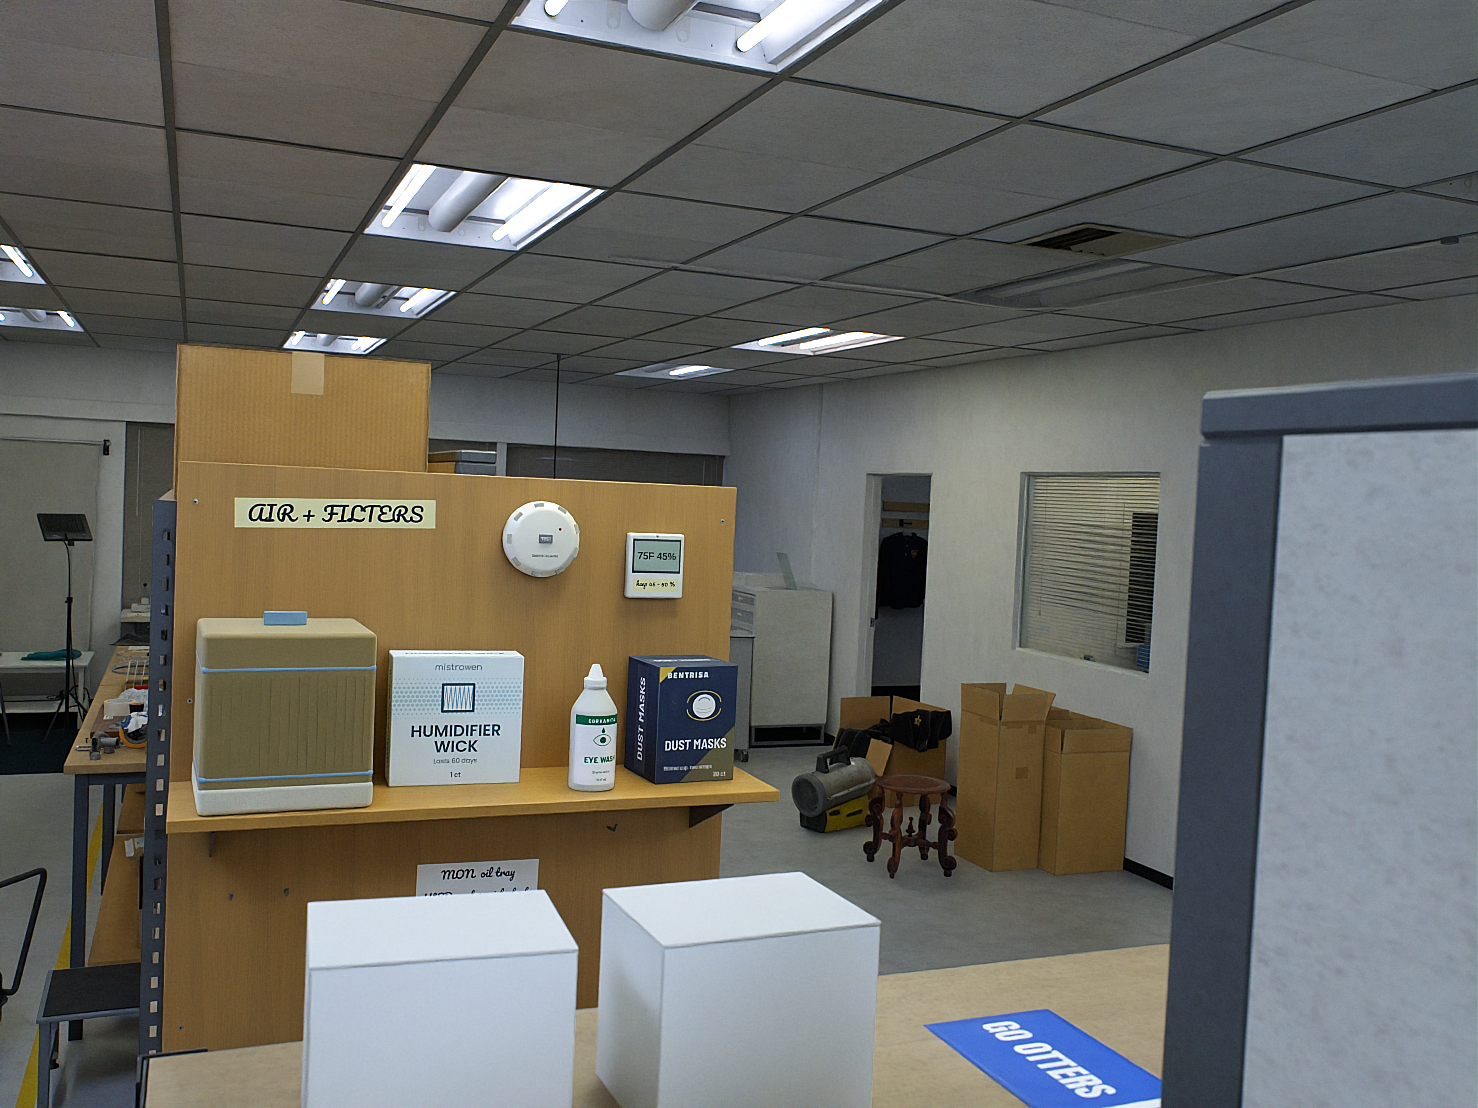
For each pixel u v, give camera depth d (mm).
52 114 3375
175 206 4468
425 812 1881
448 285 6008
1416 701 458
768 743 9754
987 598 8029
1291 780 509
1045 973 980
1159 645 6593
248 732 1793
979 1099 767
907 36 2534
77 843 4182
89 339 9375
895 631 12711
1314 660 500
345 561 2049
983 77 2756
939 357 8006
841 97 2930
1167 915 6046
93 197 4396
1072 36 2494
